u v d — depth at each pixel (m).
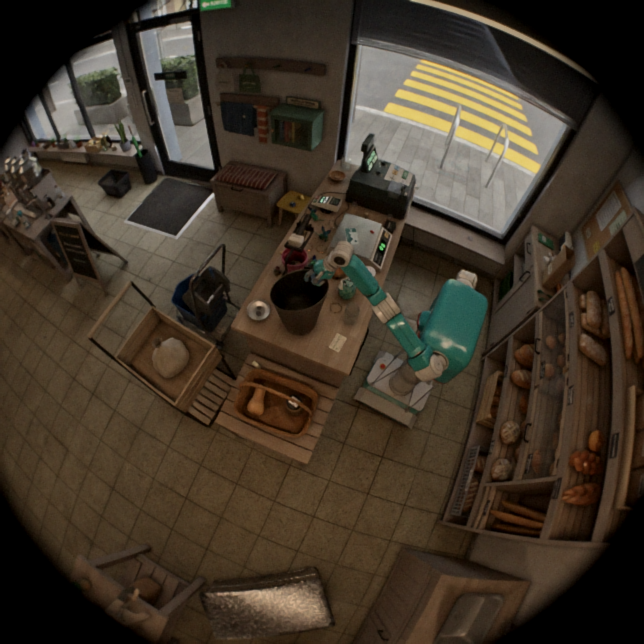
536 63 1.181
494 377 2.286
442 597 1.057
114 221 3.178
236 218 3.213
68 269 2.739
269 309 1.676
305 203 2.951
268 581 1.613
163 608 1.036
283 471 2.156
